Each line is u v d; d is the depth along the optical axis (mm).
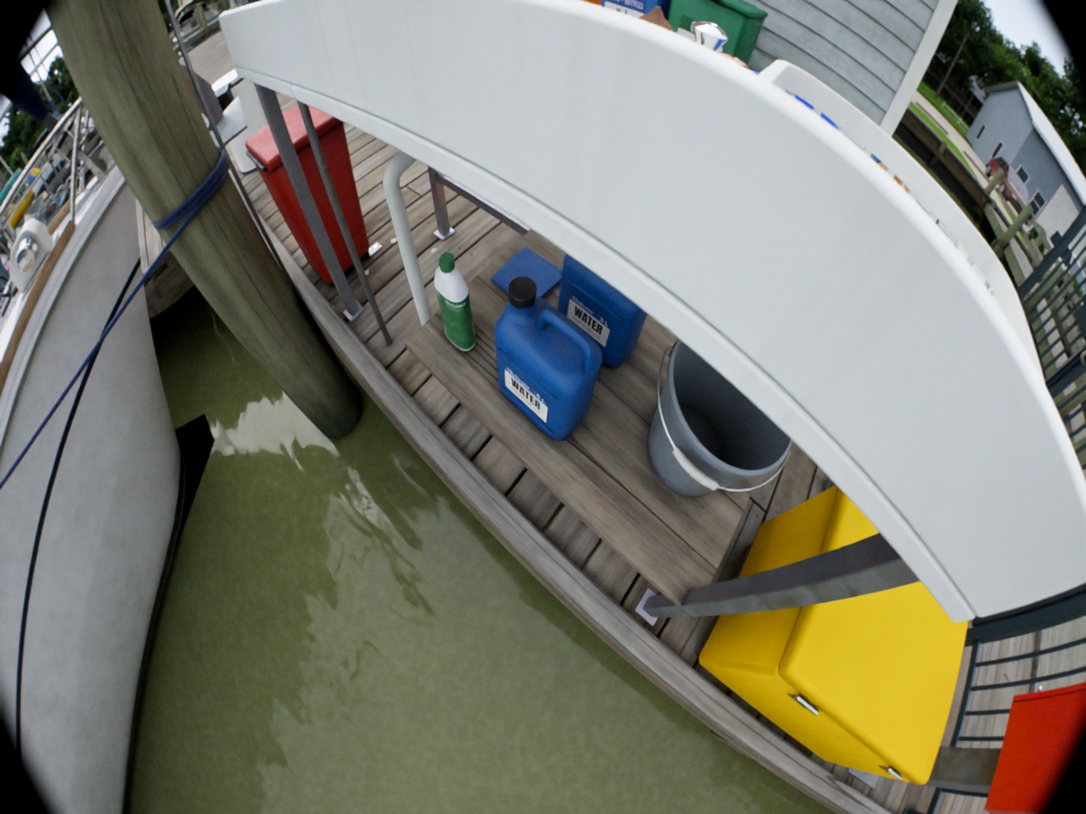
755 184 146
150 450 1226
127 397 1025
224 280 901
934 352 115
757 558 870
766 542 873
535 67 180
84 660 595
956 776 335
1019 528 94
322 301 1257
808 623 510
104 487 862
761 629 647
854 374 161
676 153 165
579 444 852
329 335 1256
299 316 1305
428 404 1183
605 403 898
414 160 718
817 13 1300
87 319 710
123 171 463
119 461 971
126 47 270
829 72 1510
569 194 234
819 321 162
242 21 347
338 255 1269
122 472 991
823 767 737
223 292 924
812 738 610
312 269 1402
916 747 370
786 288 167
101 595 783
